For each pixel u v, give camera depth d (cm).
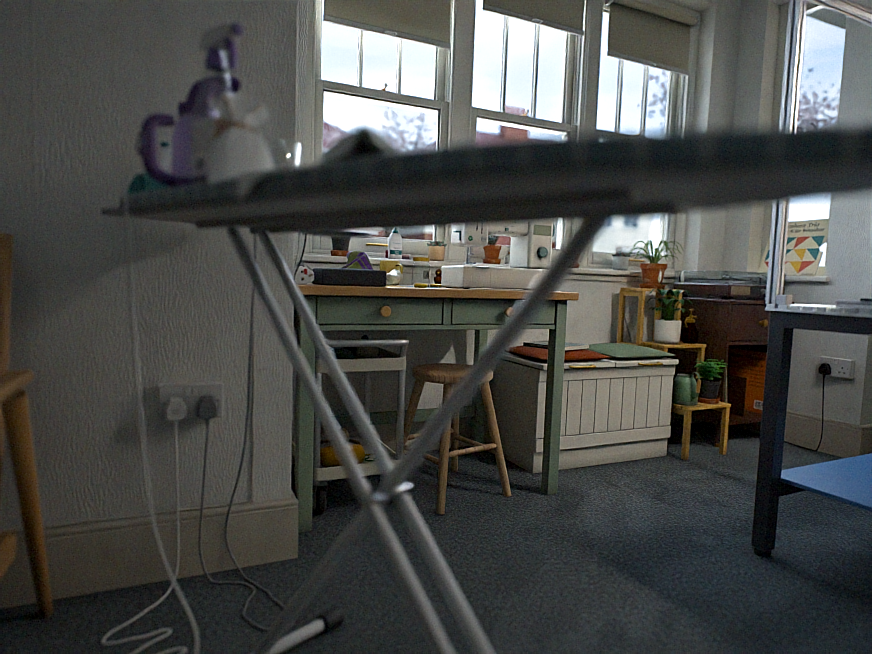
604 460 252.2
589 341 299.9
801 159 45.3
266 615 132.2
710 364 270.5
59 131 129.4
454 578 151.5
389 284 211.8
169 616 130.5
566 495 213.7
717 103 323.4
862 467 181.7
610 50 299.2
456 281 200.2
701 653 124.0
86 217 133.0
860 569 164.4
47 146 128.7
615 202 57.7
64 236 131.6
